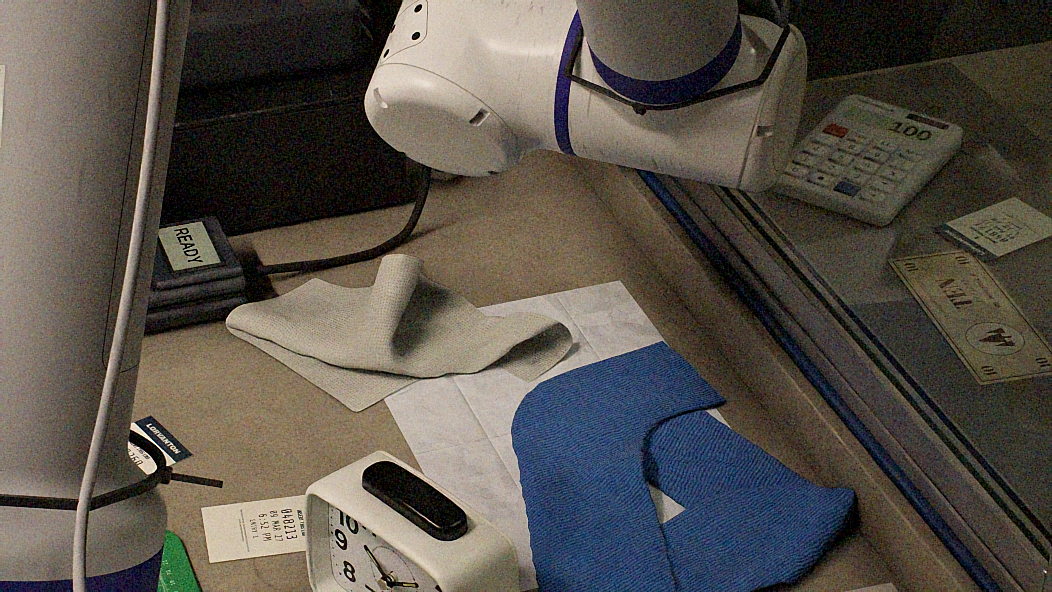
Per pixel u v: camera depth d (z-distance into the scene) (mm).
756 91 1174
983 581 1220
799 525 1315
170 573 1279
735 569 1292
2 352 779
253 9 1556
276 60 1577
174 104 818
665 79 1144
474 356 1471
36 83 762
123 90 781
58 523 791
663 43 1111
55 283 781
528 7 1221
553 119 1220
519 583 1284
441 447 1394
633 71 1141
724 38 1140
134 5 775
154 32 787
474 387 1451
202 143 1552
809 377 1391
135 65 782
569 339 1481
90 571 798
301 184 1602
